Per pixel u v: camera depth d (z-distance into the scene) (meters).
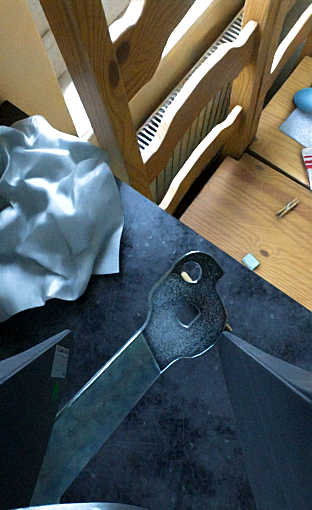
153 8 0.320
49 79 0.420
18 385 0.087
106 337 0.304
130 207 0.341
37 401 0.102
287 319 0.307
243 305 0.311
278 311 0.309
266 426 0.093
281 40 1.024
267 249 0.793
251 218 0.817
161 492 0.269
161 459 0.276
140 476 0.273
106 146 0.397
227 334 0.135
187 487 0.270
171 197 0.643
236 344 0.119
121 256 0.326
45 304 0.313
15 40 0.353
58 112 0.470
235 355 0.120
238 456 0.276
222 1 0.700
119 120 0.353
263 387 0.095
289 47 0.737
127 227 0.335
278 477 0.087
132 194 0.345
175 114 0.470
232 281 0.318
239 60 0.554
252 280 0.318
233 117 0.700
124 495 0.269
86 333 0.305
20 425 0.091
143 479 0.272
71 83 0.583
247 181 0.846
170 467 0.274
